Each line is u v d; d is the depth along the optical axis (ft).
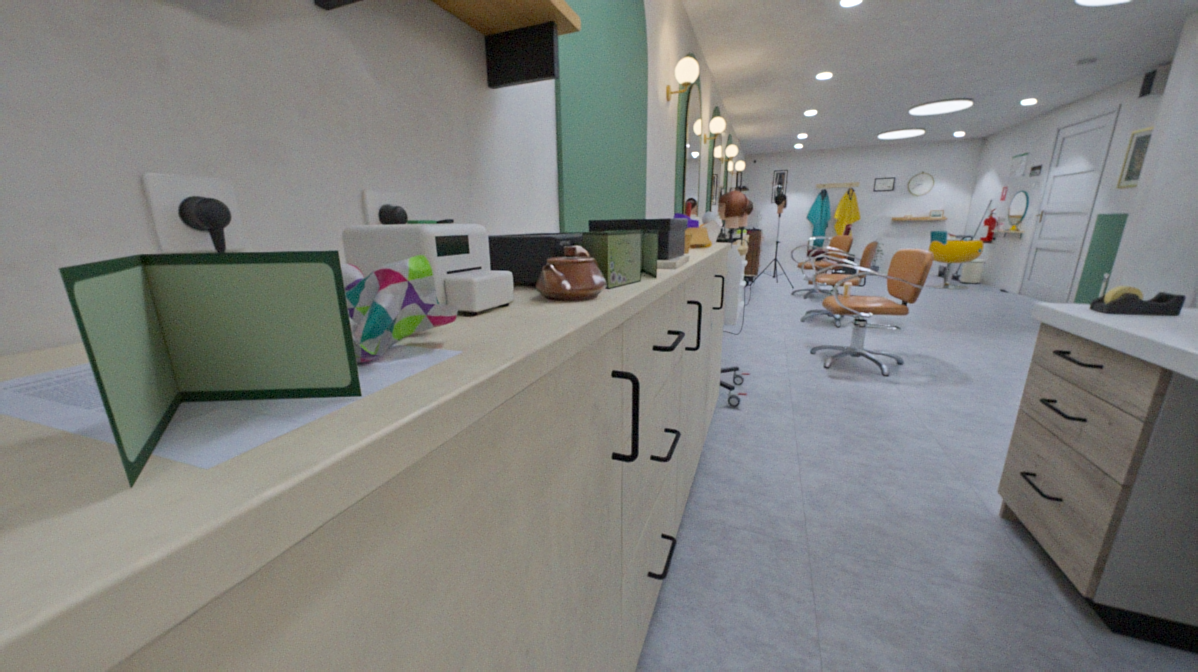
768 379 9.101
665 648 3.382
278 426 0.738
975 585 3.912
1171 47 11.164
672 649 3.373
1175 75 9.592
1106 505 3.311
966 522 4.723
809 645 3.386
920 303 16.991
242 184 1.719
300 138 1.913
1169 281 10.217
